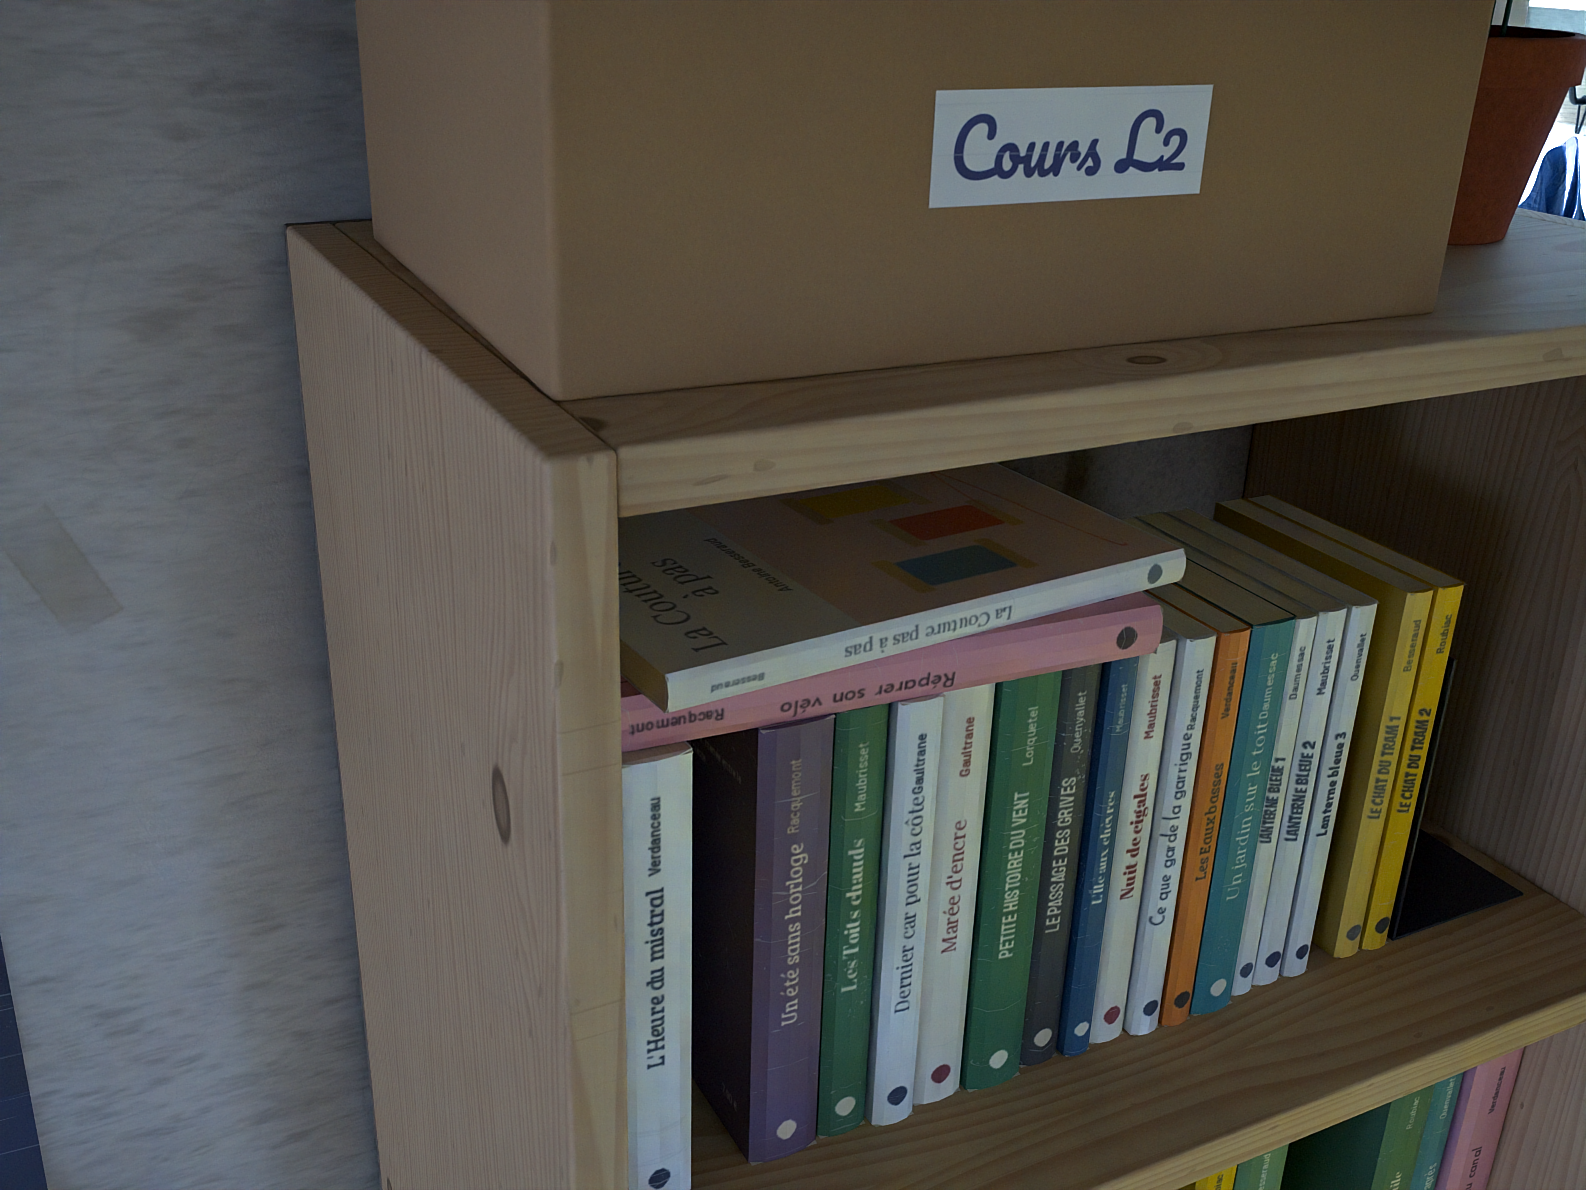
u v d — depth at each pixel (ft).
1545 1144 2.531
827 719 1.665
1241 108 1.481
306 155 1.976
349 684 2.081
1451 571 2.512
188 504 2.071
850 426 1.290
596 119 1.224
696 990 1.935
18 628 2.030
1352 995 2.196
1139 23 1.399
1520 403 2.348
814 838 1.715
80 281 1.911
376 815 2.060
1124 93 1.419
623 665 1.594
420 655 1.662
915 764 1.732
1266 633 1.916
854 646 1.620
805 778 1.675
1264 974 2.204
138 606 2.091
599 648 1.251
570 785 1.288
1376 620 2.098
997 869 1.864
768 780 1.659
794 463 1.279
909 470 1.334
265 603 2.169
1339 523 2.708
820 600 1.684
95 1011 2.281
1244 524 2.294
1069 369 1.444
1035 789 1.839
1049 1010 2.016
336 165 1.997
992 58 1.350
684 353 1.332
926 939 1.870
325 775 2.309
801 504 1.952
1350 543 2.204
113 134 1.868
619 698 1.280
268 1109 2.480
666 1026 1.706
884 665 1.666
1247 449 2.874
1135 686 1.863
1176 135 1.460
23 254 1.872
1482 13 1.563
